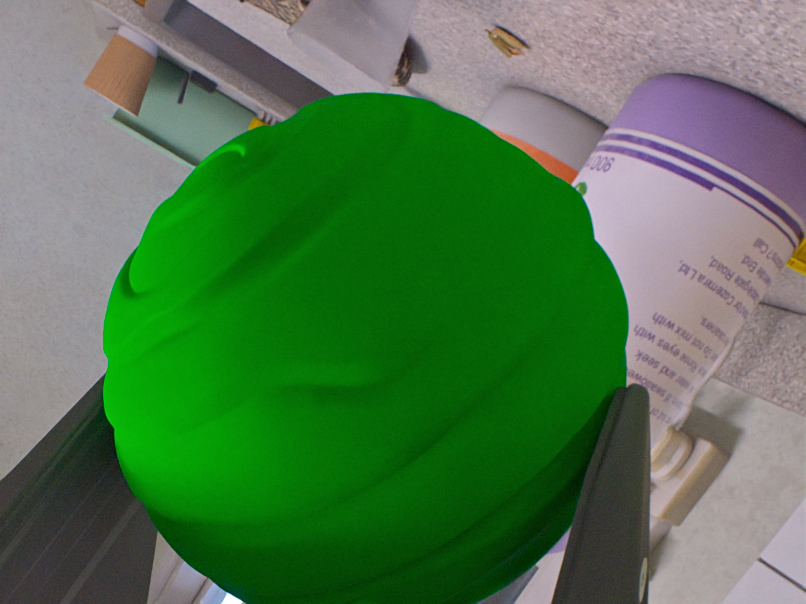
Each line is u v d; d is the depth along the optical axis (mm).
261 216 97
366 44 612
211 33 1469
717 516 768
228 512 103
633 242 424
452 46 592
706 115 409
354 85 907
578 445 102
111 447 137
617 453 97
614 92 503
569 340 96
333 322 92
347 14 593
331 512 99
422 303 91
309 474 96
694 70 415
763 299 792
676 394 445
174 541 116
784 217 414
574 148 570
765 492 734
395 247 92
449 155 97
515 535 103
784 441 739
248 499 100
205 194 104
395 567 101
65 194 2181
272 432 96
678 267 419
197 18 1458
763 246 418
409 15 580
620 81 481
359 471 95
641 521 92
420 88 758
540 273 95
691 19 369
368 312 92
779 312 781
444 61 637
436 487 96
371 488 97
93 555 138
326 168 97
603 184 438
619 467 95
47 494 128
